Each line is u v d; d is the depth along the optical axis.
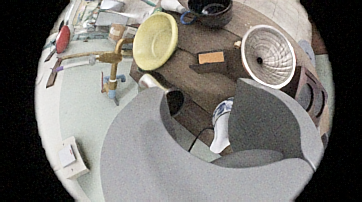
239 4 0.143
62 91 0.128
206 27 0.220
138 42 0.284
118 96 0.310
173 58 0.300
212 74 0.253
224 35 0.205
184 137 0.316
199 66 0.191
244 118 0.063
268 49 0.131
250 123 0.056
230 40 0.202
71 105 0.144
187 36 0.255
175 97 0.278
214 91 0.263
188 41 0.259
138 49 0.293
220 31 0.206
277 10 0.325
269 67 0.146
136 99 0.050
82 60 0.313
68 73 0.188
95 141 0.145
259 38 0.119
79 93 0.194
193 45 0.256
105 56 0.153
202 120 0.305
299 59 0.098
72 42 0.354
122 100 0.307
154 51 0.326
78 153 0.074
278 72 0.118
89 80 0.266
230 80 0.233
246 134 0.061
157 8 0.252
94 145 0.136
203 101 0.287
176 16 0.249
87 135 0.138
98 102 0.234
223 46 0.216
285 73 0.100
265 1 0.360
